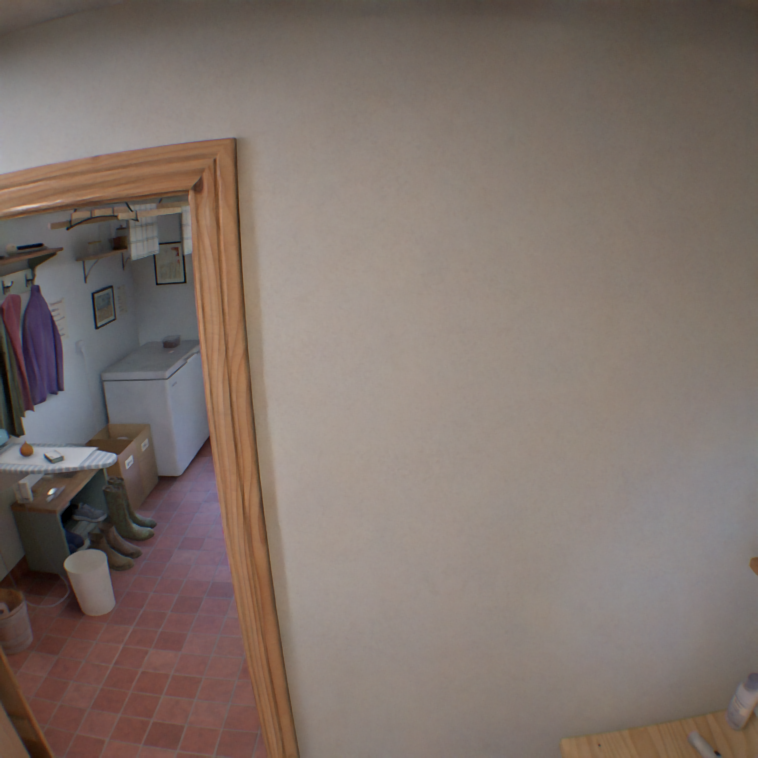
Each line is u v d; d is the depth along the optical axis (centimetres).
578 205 86.5
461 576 105.9
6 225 312.0
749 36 75.6
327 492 101.8
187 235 396.4
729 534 102.1
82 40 80.8
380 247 89.8
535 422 96.8
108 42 81.0
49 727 210.4
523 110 82.7
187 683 247.8
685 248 87.3
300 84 82.9
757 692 103.9
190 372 479.4
